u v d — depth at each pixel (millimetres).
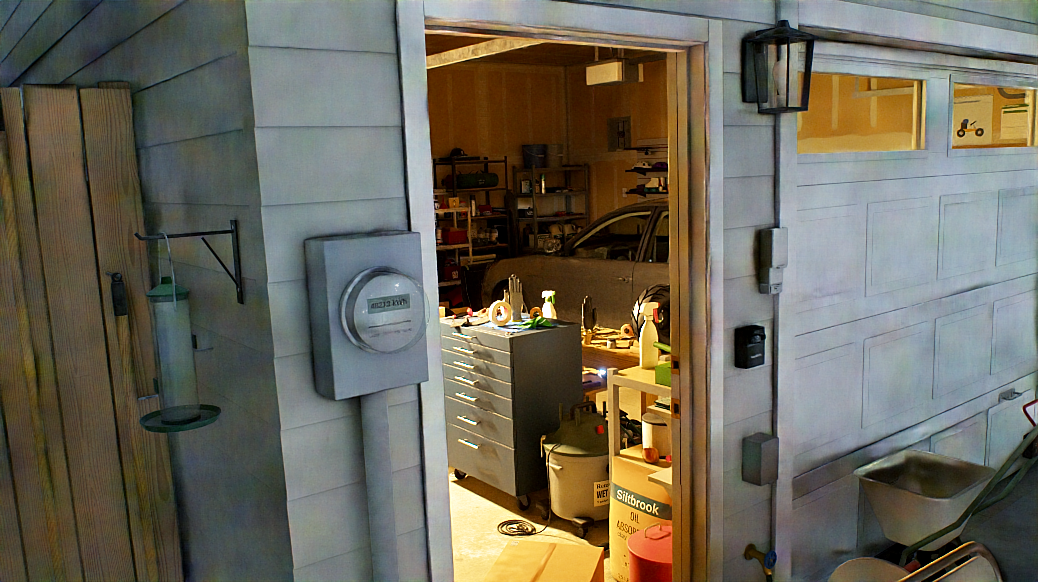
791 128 2590
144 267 2302
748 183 2528
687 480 2580
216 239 1878
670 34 2232
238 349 1859
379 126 1761
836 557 3332
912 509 2794
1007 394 4181
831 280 3098
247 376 1825
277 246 1648
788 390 2721
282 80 1620
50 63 3332
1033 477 4342
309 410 1723
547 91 10916
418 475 1907
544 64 10842
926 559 3035
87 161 2187
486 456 4278
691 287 2487
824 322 3107
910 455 3149
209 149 1847
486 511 4229
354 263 1646
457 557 3736
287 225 1658
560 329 4177
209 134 1817
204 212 1933
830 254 3077
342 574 1811
